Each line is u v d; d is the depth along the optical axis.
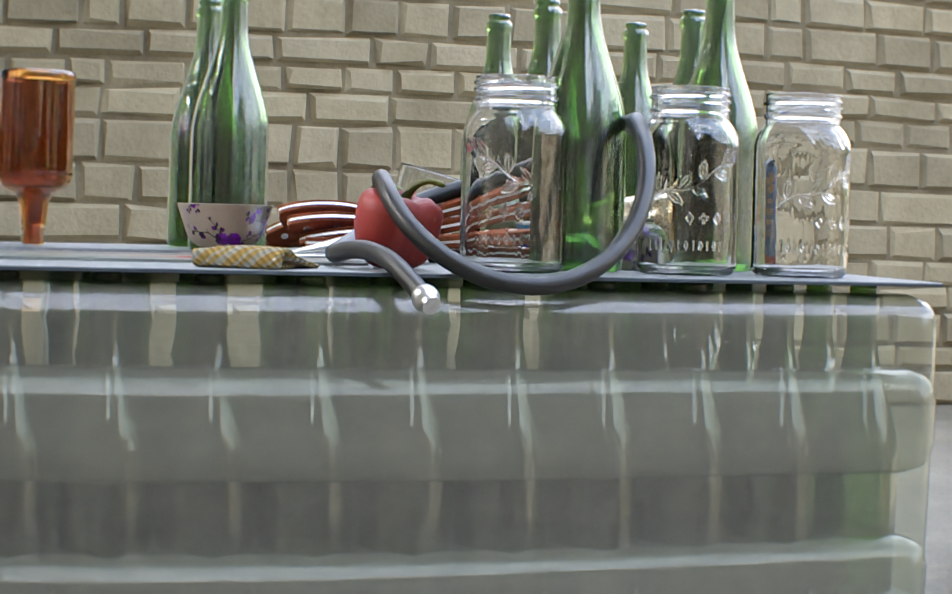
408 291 1.601
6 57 7.232
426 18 7.686
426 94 7.711
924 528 5.026
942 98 8.382
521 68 7.822
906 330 8.346
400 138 7.680
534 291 1.651
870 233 8.279
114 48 7.321
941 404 8.445
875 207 8.285
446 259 1.645
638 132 1.772
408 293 1.602
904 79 8.288
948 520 5.166
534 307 7.880
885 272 8.309
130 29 7.366
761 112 8.132
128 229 7.367
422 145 7.706
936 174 8.363
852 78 8.223
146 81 7.384
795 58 8.159
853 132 8.239
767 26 8.125
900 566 4.461
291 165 7.571
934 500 5.539
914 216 8.349
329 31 7.587
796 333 8.203
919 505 5.439
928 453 6.672
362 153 7.615
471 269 1.643
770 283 1.741
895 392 8.354
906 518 5.197
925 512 5.308
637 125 1.782
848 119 8.252
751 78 8.092
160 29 7.399
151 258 1.739
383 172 1.728
